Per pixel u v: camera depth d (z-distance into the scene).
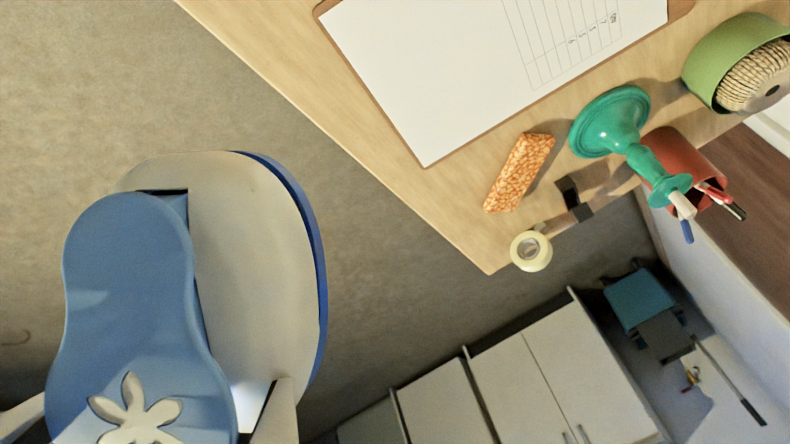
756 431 2.615
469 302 2.682
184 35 1.225
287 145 1.560
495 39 0.459
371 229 1.984
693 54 0.547
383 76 0.452
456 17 0.430
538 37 0.471
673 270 2.839
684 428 2.769
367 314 2.460
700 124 0.654
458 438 2.837
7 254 1.553
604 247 2.671
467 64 0.470
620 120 0.565
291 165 1.623
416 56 0.447
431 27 0.430
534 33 0.466
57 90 1.231
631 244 2.737
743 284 1.555
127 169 1.455
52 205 1.469
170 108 1.355
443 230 0.659
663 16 0.497
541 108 0.547
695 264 2.135
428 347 2.943
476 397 2.910
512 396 2.761
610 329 3.201
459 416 2.889
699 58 0.540
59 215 1.502
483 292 2.646
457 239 0.684
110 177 1.458
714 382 2.787
